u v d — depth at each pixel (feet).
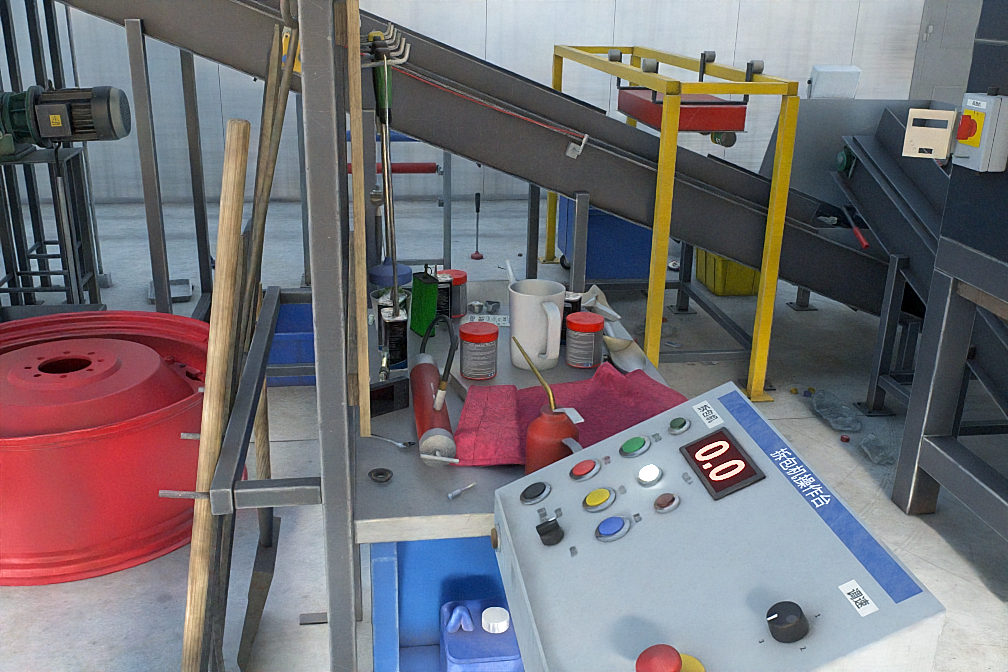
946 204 9.114
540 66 23.131
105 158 22.422
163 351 10.933
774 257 12.035
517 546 3.729
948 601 8.554
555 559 3.558
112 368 9.472
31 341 10.656
